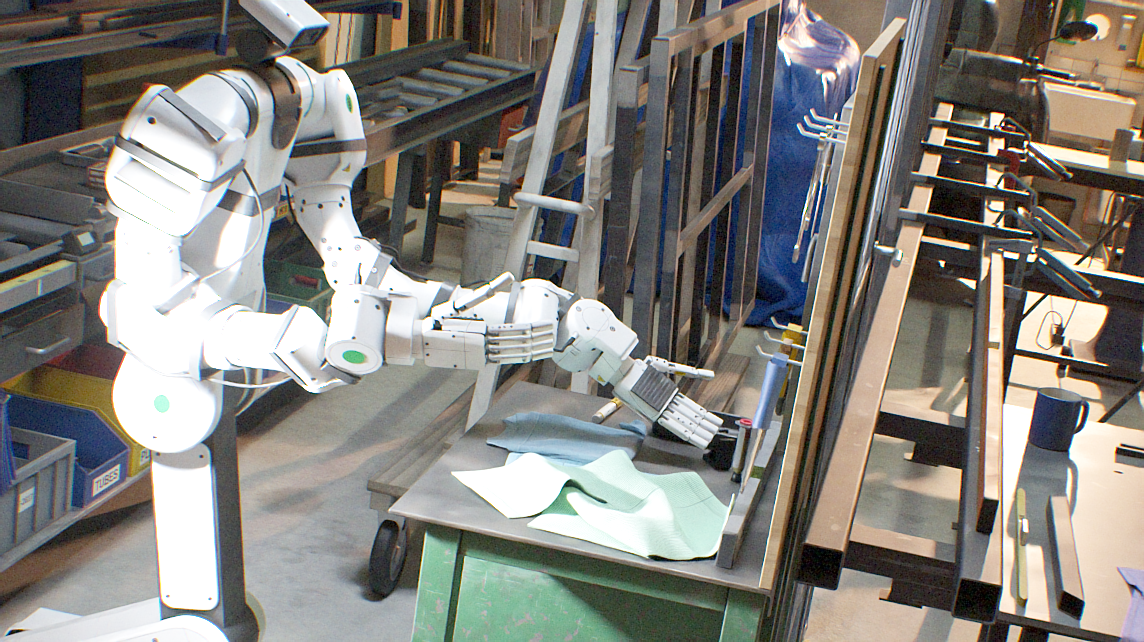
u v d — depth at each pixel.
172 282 2.713
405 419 5.925
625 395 3.027
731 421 3.264
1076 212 11.172
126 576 4.466
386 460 5.534
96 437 4.358
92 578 4.425
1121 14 10.821
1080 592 2.648
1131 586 2.798
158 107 2.542
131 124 2.536
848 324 3.338
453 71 7.353
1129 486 3.287
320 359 2.585
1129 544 2.984
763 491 2.994
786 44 8.463
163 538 2.946
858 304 4.046
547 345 2.596
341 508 5.109
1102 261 10.605
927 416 3.553
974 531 2.769
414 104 6.368
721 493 2.952
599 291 6.042
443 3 9.542
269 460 5.375
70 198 3.885
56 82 5.606
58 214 3.899
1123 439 3.576
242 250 2.798
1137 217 7.848
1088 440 3.529
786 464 2.541
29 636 3.162
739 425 3.263
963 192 8.441
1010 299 5.022
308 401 5.940
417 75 7.032
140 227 2.607
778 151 7.624
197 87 2.608
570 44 4.155
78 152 4.440
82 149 4.480
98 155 4.538
